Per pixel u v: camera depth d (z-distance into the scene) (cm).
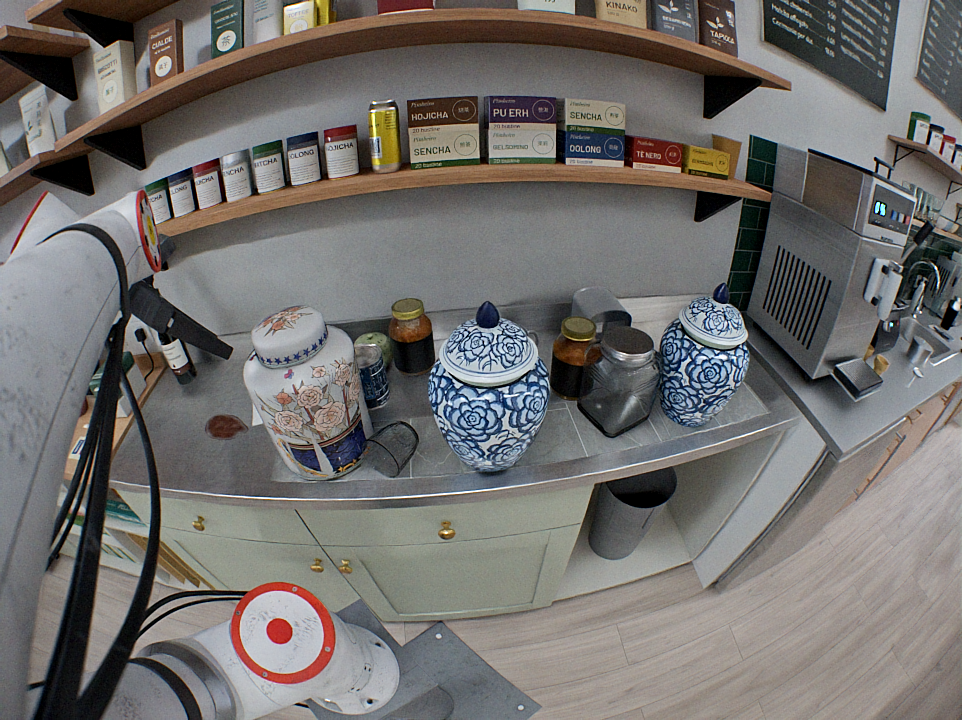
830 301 70.2
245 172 64.7
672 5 50.8
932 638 53.2
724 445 71.1
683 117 79.3
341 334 66.1
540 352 99.3
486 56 69.0
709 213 87.7
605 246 97.9
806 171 69.4
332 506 64.3
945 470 115.1
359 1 56.9
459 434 59.6
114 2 31.0
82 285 10.4
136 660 13.4
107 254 14.3
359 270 93.3
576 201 90.5
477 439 58.8
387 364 93.0
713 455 112.3
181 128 63.4
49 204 18.7
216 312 92.5
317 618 27.7
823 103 73.6
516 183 86.6
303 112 69.9
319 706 31.5
